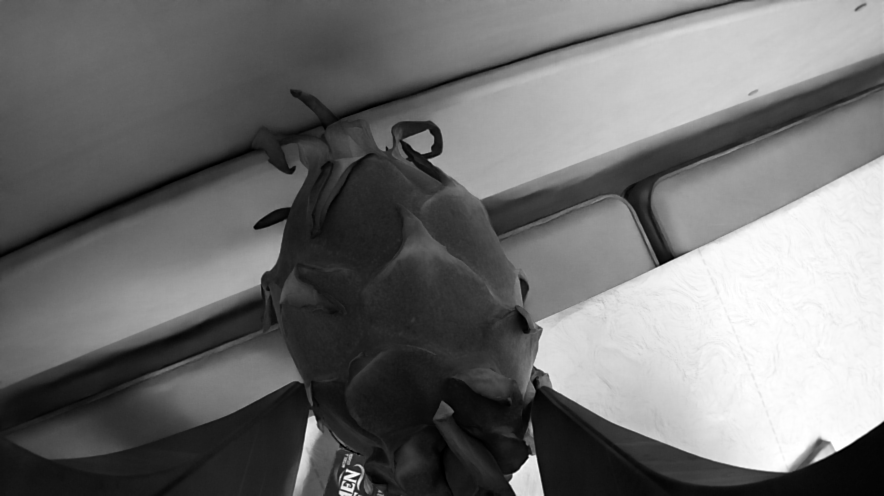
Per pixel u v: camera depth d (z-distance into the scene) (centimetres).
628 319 49.0
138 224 21.2
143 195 21.1
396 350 12.7
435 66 22.1
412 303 13.4
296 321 14.5
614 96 31.3
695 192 52.7
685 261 50.8
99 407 42.5
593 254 50.0
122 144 17.5
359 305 13.5
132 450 7.4
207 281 33.4
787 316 50.9
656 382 48.1
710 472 7.0
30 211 18.3
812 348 50.5
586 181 62.2
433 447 12.6
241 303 49.5
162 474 6.4
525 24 21.5
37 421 41.6
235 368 44.5
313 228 14.0
